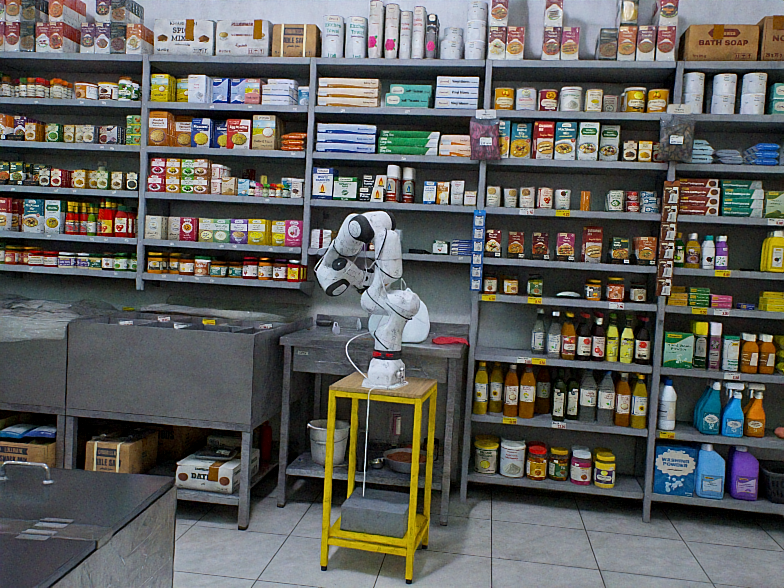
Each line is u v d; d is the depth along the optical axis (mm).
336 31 3818
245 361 3248
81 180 4078
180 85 4056
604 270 3647
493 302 4054
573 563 3127
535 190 3990
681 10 3830
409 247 4114
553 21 3647
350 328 4073
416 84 4064
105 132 4084
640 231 3914
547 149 3668
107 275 4068
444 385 4120
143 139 3994
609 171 3751
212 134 4040
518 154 3742
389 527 2914
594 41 3905
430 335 3938
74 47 4161
